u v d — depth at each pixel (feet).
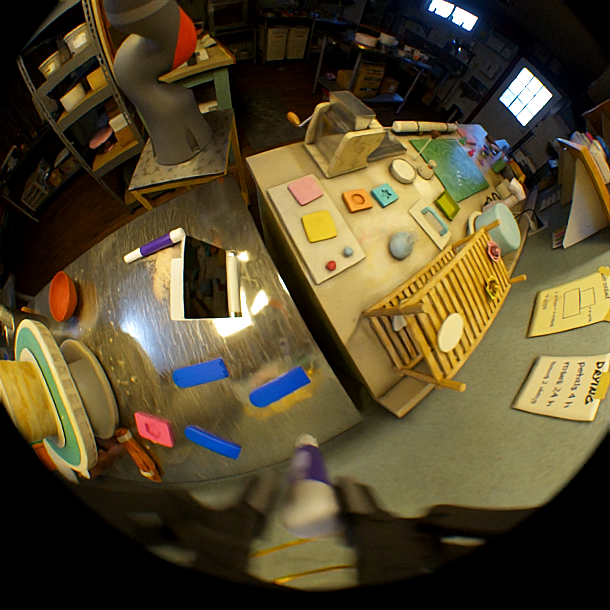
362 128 1.313
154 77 0.906
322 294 1.316
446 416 0.624
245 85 6.685
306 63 8.456
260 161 1.628
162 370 0.814
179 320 0.956
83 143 3.649
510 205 1.597
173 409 0.729
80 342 0.631
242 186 3.727
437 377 0.738
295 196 1.477
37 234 2.546
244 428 0.787
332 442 0.873
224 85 2.875
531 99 3.915
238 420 0.802
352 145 1.374
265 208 1.852
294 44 6.937
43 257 2.497
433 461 0.395
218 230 1.198
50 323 0.556
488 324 0.890
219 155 1.842
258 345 1.001
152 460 0.476
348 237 1.457
